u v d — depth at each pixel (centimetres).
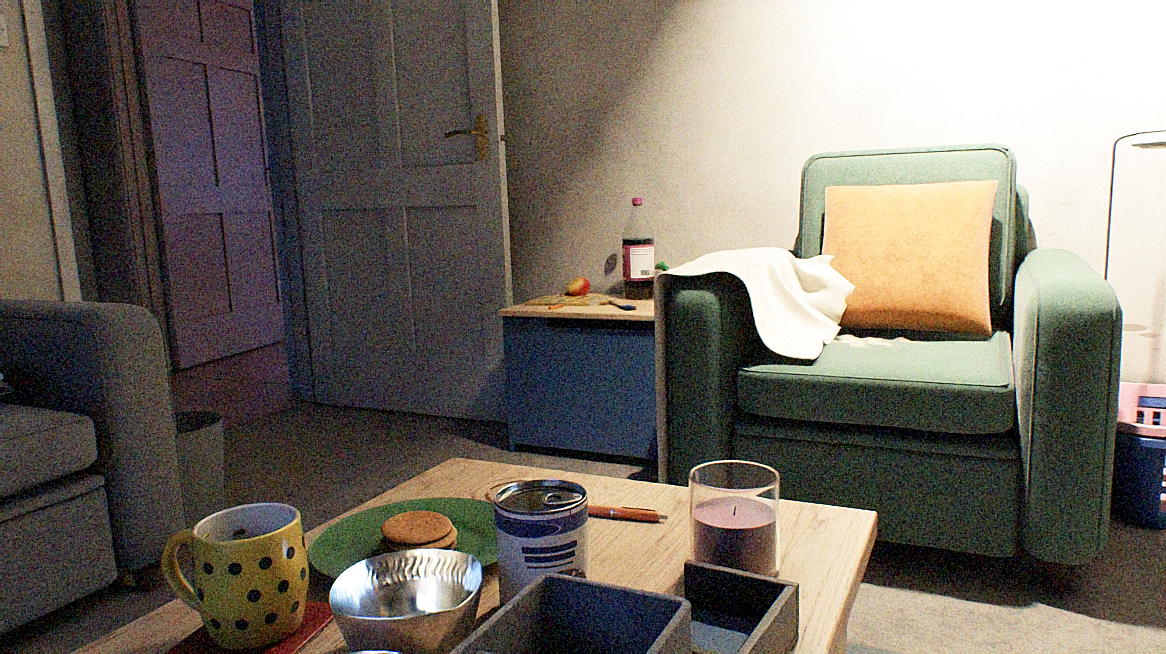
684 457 183.4
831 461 170.8
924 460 162.6
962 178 204.9
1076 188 221.0
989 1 222.9
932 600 158.7
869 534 80.9
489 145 277.9
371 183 302.7
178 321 413.2
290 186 324.8
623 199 279.5
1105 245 220.2
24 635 158.4
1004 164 202.8
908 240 192.5
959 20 226.8
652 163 272.9
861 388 162.4
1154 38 208.3
